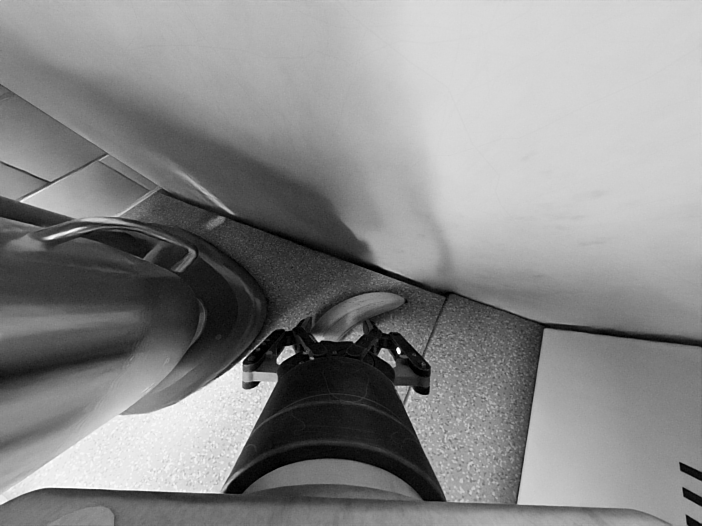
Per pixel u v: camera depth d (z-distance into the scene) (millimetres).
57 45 99
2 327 56
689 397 109
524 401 185
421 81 55
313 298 236
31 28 95
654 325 130
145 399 164
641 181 57
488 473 162
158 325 105
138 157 225
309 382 72
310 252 268
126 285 96
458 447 170
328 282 246
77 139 230
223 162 151
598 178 60
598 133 50
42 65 122
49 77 132
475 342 210
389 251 195
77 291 76
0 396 55
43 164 220
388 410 63
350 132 80
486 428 176
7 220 82
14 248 68
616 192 62
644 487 105
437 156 75
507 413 181
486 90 51
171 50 76
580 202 70
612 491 113
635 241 76
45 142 213
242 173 156
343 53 55
